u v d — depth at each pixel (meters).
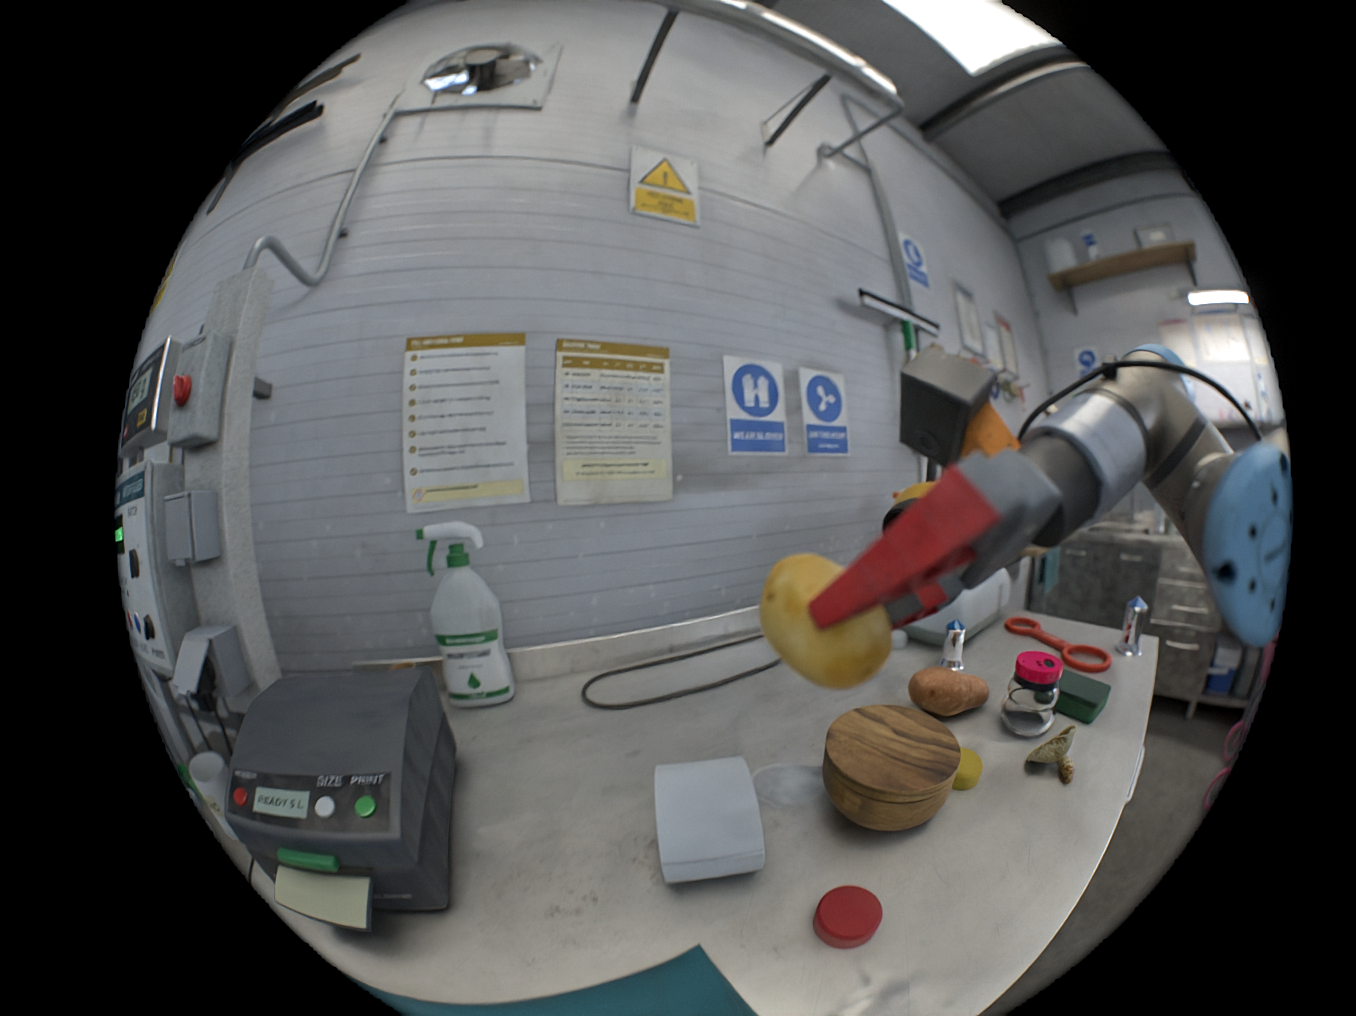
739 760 0.242
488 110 0.429
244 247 0.233
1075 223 1.153
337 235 0.338
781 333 0.745
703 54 0.623
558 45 0.440
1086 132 0.575
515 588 0.542
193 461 0.150
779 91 0.744
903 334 0.875
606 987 0.099
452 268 0.464
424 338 0.457
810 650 0.137
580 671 0.560
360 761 0.163
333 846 0.097
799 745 0.360
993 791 0.225
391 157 0.363
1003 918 0.099
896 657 0.537
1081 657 0.385
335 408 0.401
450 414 0.486
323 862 0.084
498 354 0.512
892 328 0.918
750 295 0.709
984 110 0.847
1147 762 0.563
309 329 0.360
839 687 0.139
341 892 0.078
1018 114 0.760
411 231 0.420
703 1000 0.095
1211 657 0.512
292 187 0.259
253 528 0.333
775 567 0.172
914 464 0.962
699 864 0.176
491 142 0.450
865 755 0.253
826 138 0.824
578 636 0.588
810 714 0.419
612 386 0.596
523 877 0.185
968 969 0.070
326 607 0.401
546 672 0.535
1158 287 0.808
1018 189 1.329
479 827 0.227
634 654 0.599
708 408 0.677
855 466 0.850
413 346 0.450
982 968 0.065
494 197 0.476
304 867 0.073
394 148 0.359
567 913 0.159
